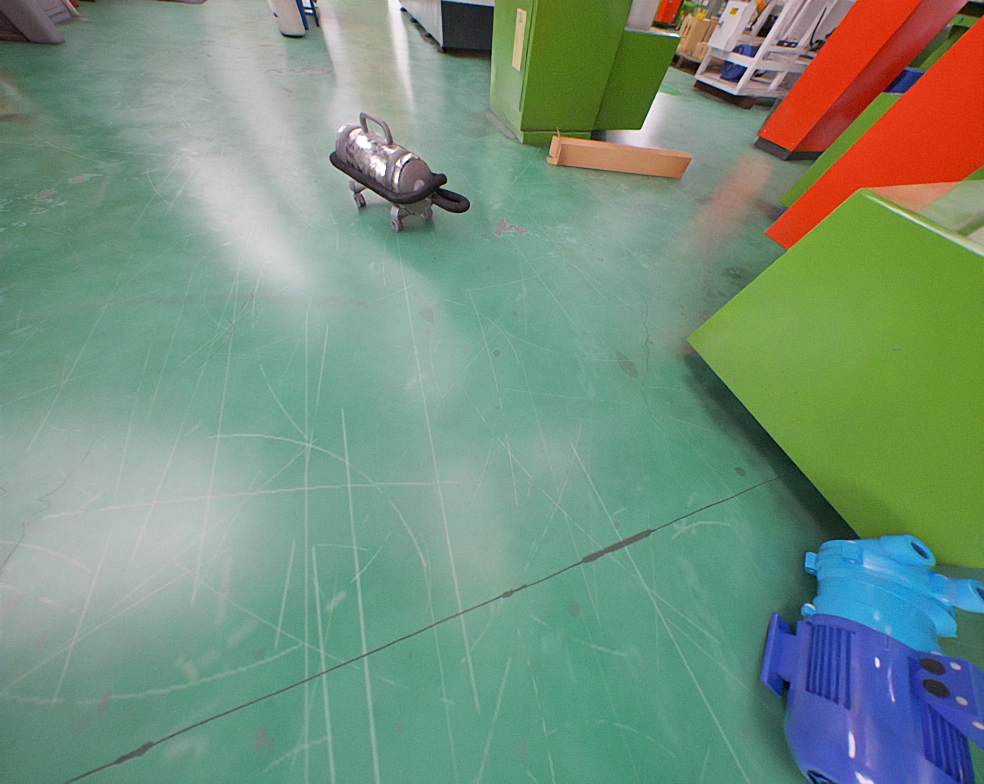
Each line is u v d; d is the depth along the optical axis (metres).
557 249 1.183
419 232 1.156
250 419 0.663
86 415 0.633
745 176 1.879
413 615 0.498
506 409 0.742
